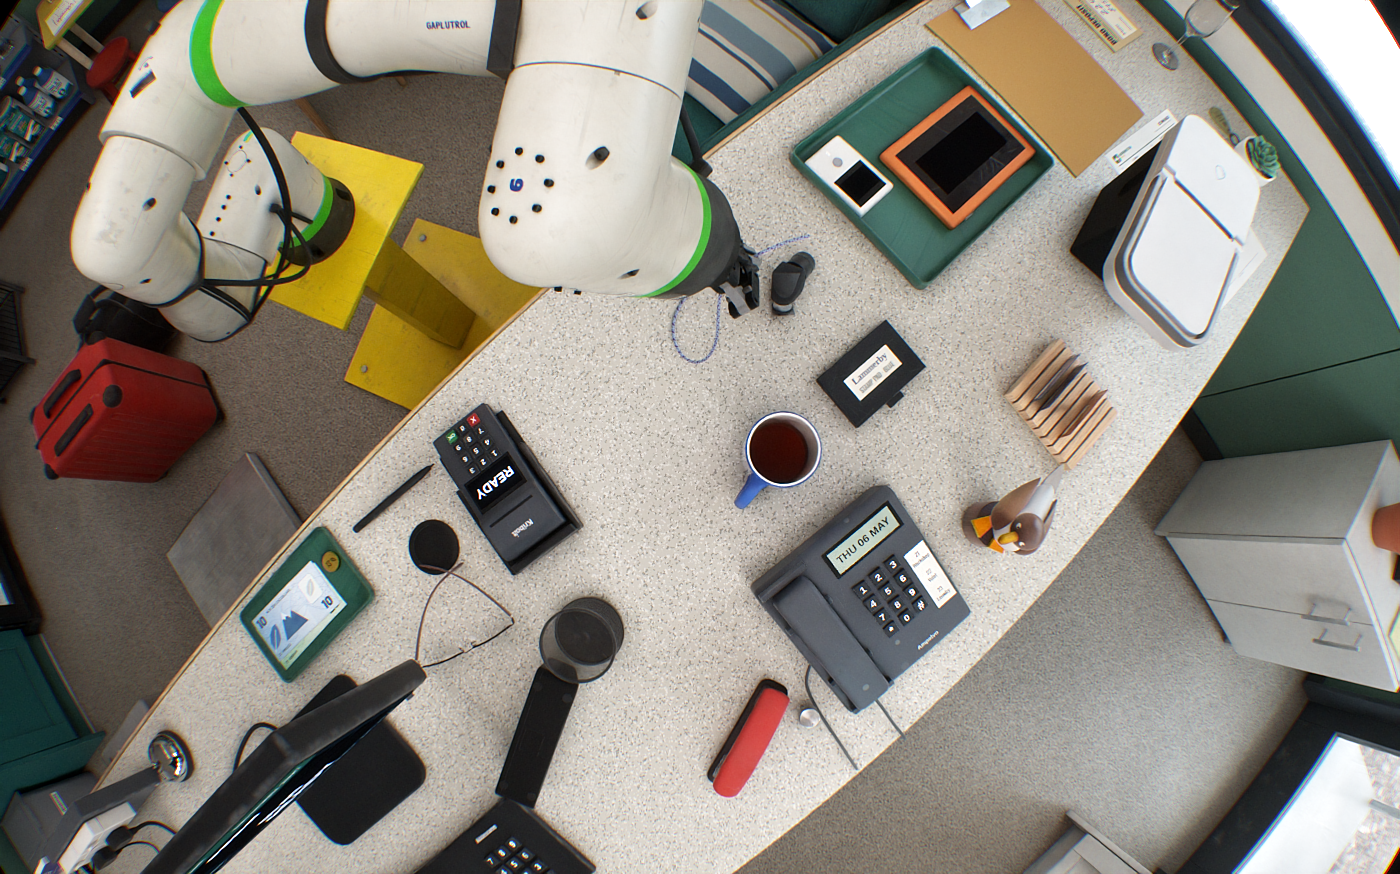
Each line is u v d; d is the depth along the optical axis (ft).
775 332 2.792
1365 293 2.865
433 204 5.945
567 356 2.784
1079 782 5.554
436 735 2.670
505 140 1.155
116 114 1.292
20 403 5.820
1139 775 5.548
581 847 2.636
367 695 1.899
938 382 2.778
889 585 2.541
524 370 2.780
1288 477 4.262
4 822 4.042
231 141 6.026
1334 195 2.682
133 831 2.305
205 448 5.781
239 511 5.477
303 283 3.319
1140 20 2.942
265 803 1.542
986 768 5.577
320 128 5.626
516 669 2.694
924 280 2.798
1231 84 2.881
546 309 2.798
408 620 2.706
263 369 5.836
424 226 5.882
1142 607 5.678
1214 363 2.791
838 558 2.504
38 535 5.701
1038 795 5.549
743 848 2.637
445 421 2.765
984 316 2.800
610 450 2.757
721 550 2.730
